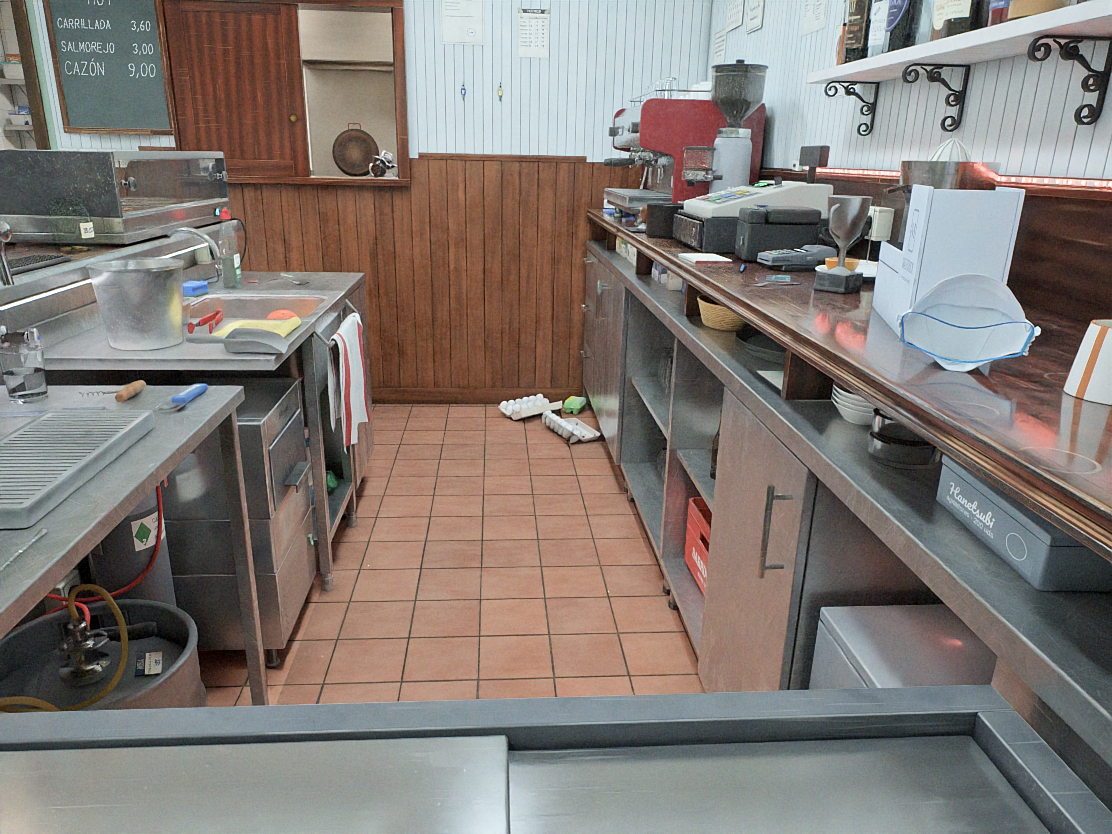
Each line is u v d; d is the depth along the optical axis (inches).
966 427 32.53
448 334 167.59
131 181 81.39
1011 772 26.34
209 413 55.55
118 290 69.68
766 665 56.26
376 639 88.51
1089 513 25.63
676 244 98.49
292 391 84.57
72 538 37.47
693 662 85.71
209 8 143.90
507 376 171.48
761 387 59.85
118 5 143.43
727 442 65.48
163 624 66.21
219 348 73.64
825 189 88.34
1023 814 24.94
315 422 90.86
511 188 158.96
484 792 24.45
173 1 143.13
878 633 48.05
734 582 63.69
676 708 28.02
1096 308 53.90
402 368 169.24
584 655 86.49
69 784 24.40
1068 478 27.22
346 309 106.45
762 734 27.90
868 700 28.66
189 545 76.62
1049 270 58.44
